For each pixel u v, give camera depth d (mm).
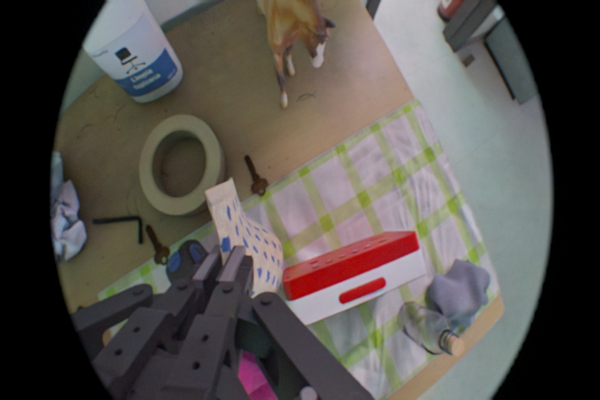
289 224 302
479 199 1188
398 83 343
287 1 193
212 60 327
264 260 189
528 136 1280
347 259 217
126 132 304
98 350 69
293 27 209
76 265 273
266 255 198
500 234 1171
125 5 186
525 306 1126
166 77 289
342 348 286
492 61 1332
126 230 286
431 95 1250
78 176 290
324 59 339
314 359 67
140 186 296
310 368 64
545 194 1238
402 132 331
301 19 186
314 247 300
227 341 69
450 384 1044
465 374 1055
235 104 320
